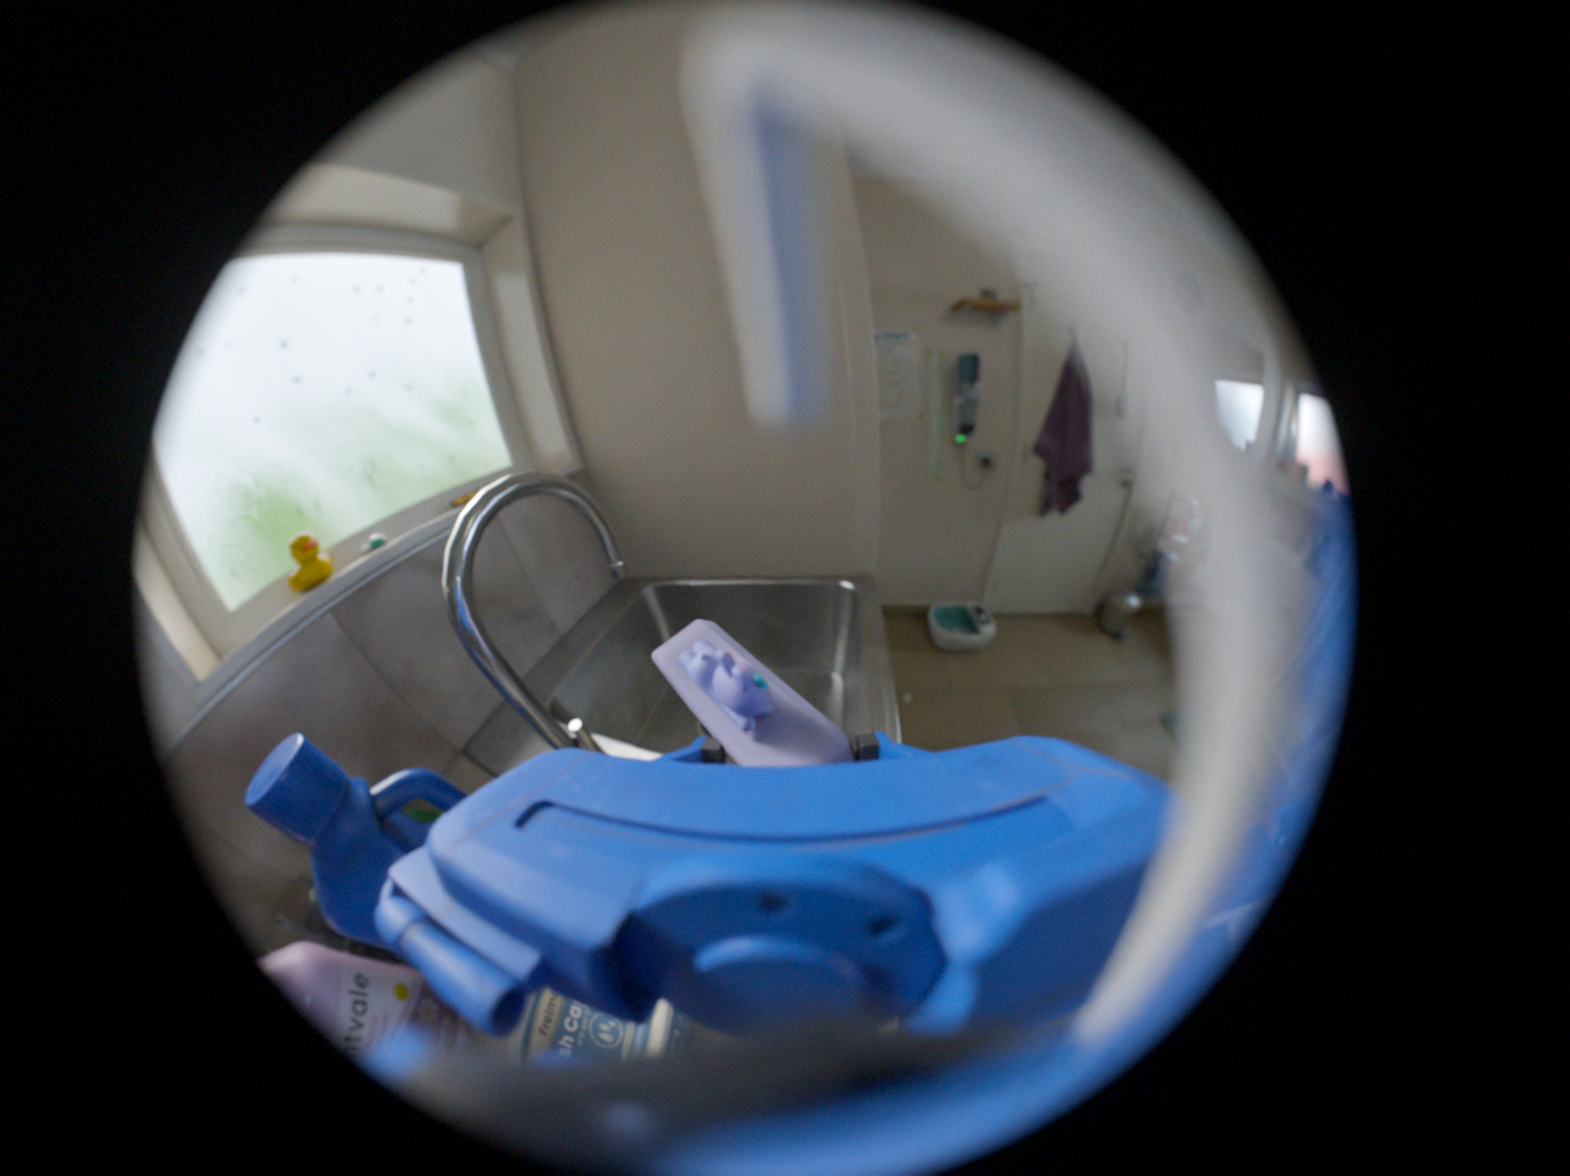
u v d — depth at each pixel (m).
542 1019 0.064
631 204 0.294
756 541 0.640
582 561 0.641
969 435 1.115
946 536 1.448
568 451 0.576
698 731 0.645
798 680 0.732
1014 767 0.063
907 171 0.530
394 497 0.337
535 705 0.226
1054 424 0.941
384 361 0.257
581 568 0.639
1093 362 0.721
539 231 0.325
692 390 0.493
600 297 0.410
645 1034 0.067
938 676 1.343
